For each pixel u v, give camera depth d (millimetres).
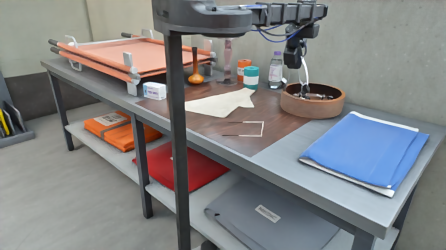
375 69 1226
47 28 2652
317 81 1417
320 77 1400
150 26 2220
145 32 2289
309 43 1387
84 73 1701
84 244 1453
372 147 905
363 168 799
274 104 1281
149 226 1557
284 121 1118
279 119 1135
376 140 946
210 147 979
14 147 2305
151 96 1330
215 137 994
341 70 1323
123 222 1584
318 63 1386
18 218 1619
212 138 988
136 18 2314
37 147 2306
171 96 776
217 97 1339
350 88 1320
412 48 1120
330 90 1283
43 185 1875
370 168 799
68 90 2939
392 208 688
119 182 1901
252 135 978
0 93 2529
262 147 935
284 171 816
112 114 2207
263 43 1563
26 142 2377
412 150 897
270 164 847
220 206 1317
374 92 1256
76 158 2163
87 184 1883
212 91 1438
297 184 768
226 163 984
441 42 1063
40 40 2641
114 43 1953
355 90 1307
